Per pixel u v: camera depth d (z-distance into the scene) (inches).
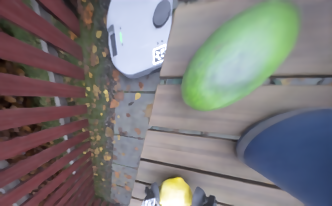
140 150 38.36
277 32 2.40
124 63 22.20
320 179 2.85
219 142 6.16
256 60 2.60
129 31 19.51
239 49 2.60
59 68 21.86
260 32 2.44
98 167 50.96
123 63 22.26
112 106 33.47
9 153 16.80
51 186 27.02
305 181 3.12
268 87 4.52
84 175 43.12
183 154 7.24
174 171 8.16
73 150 33.25
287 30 2.41
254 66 2.66
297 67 4.04
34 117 19.25
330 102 4.19
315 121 3.46
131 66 22.06
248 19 2.56
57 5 18.77
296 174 3.32
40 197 24.49
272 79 20.36
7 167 17.37
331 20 3.40
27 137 18.86
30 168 20.65
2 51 13.63
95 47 27.18
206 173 7.52
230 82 2.91
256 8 2.58
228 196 7.70
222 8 3.94
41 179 23.66
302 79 19.14
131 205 12.43
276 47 2.49
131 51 20.85
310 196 3.06
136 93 29.37
